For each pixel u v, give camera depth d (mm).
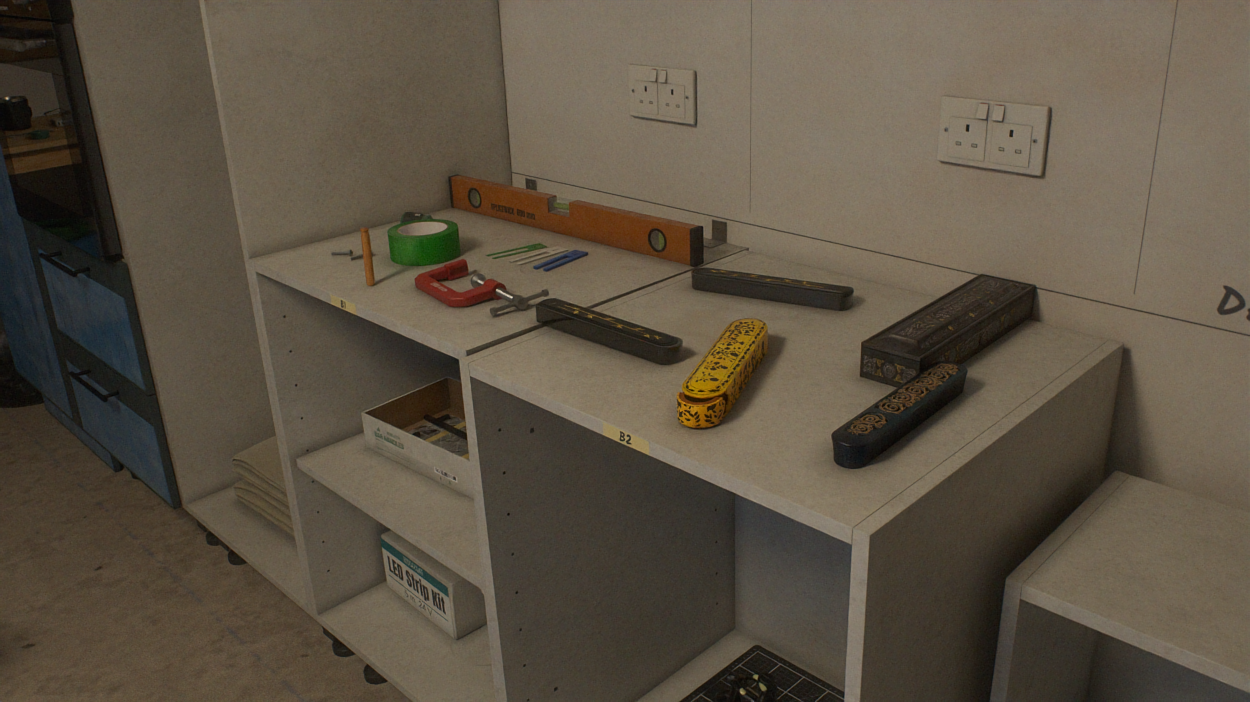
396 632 1909
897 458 1030
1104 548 1125
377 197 1856
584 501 1512
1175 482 1287
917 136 1404
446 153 1938
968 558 1081
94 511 2669
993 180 1345
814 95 1503
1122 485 1246
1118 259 1258
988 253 1380
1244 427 1209
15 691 2030
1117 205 1240
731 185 1665
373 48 1778
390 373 1948
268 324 1746
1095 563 1100
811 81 1499
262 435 2459
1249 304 1166
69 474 2857
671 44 1668
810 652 1768
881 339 1198
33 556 2480
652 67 1697
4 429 3134
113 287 2209
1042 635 1167
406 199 1901
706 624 1821
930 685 1094
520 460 1399
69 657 2125
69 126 2041
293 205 1745
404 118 1856
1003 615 1098
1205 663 955
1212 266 1183
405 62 1829
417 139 1886
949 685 1134
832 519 935
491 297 1479
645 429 1110
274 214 1724
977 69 1316
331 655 2112
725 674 1774
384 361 1932
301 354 1804
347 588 1999
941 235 1422
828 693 1721
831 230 1551
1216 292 1188
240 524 2273
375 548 2024
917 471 1005
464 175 1979
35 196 2358
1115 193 1238
